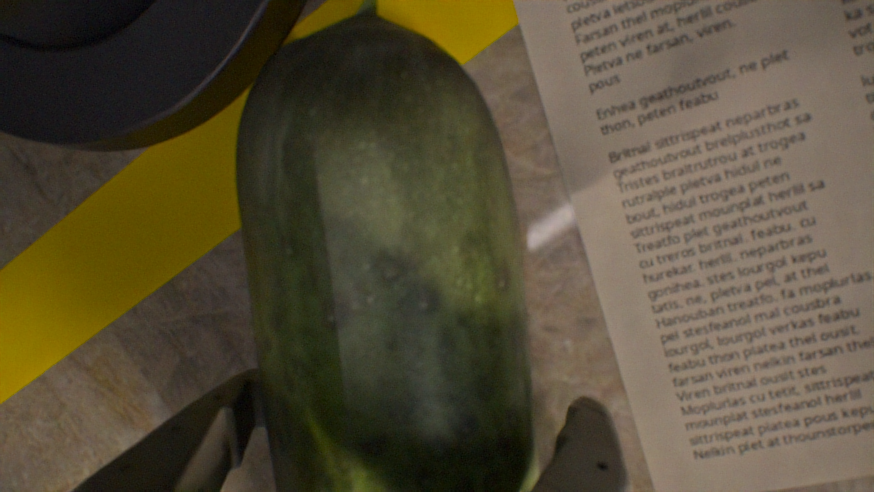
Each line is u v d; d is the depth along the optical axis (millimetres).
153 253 146
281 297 87
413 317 84
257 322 95
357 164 80
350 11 128
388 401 84
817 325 115
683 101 115
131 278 149
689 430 123
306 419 88
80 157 148
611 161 120
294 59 86
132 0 122
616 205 120
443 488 86
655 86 116
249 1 119
